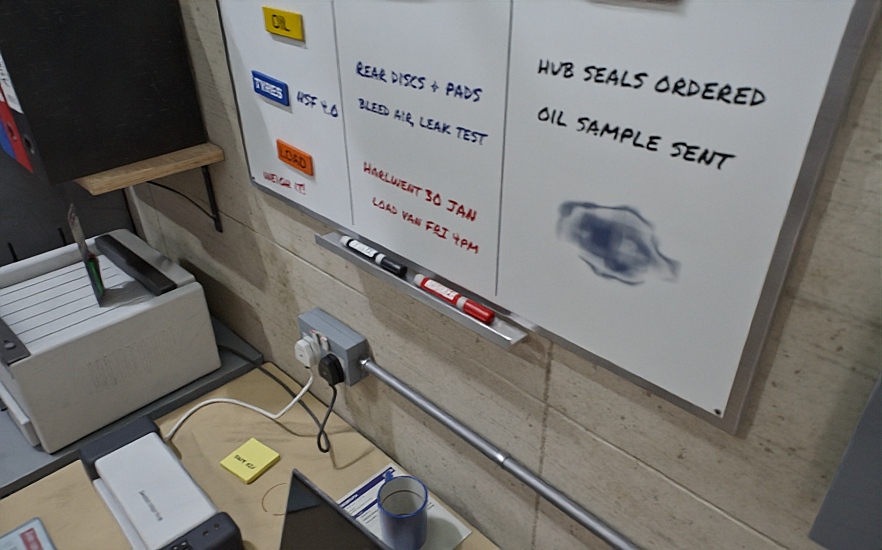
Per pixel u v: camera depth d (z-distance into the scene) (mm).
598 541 886
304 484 876
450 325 936
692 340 631
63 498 1162
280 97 982
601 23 573
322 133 951
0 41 965
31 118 1027
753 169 528
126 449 1157
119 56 1090
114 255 1433
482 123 716
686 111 549
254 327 1492
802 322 566
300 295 1257
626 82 577
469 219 792
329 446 1238
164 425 1311
